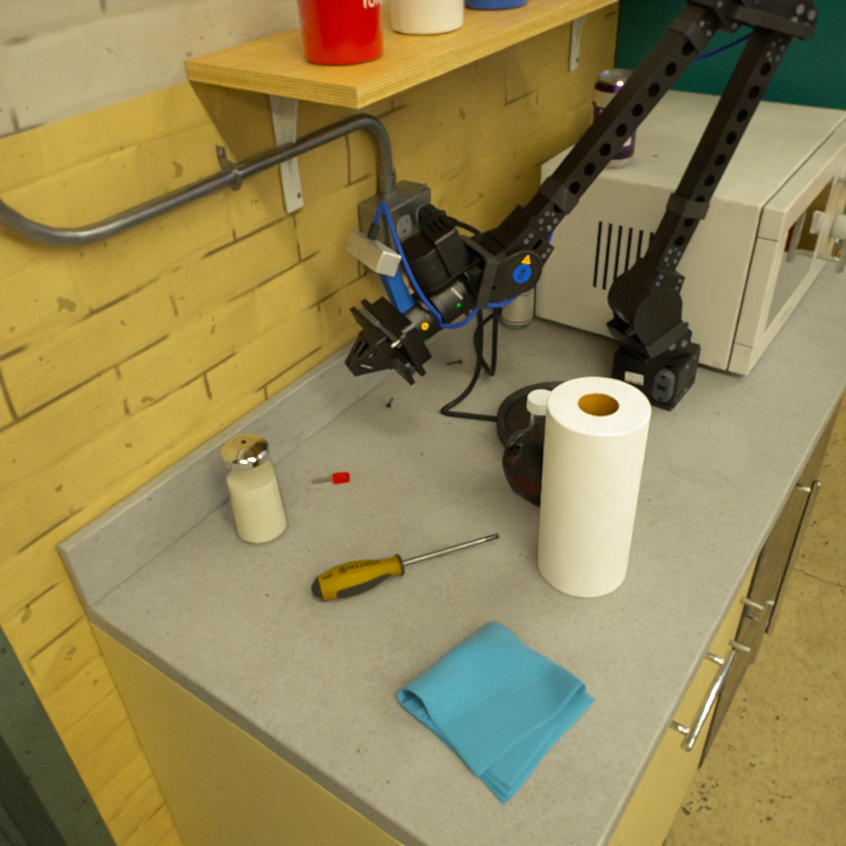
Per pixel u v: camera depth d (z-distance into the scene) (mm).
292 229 1016
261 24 876
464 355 1307
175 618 897
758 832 1583
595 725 770
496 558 948
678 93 1482
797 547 1271
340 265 1115
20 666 889
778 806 1622
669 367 1141
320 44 754
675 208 1048
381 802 719
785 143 1243
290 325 1071
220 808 1020
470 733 760
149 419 925
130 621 896
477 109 1268
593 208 1205
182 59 811
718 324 1182
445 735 759
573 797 715
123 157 792
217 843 1122
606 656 832
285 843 931
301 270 1054
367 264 905
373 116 1042
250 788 903
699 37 907
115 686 1020
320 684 820
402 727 777
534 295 1458
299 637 868
